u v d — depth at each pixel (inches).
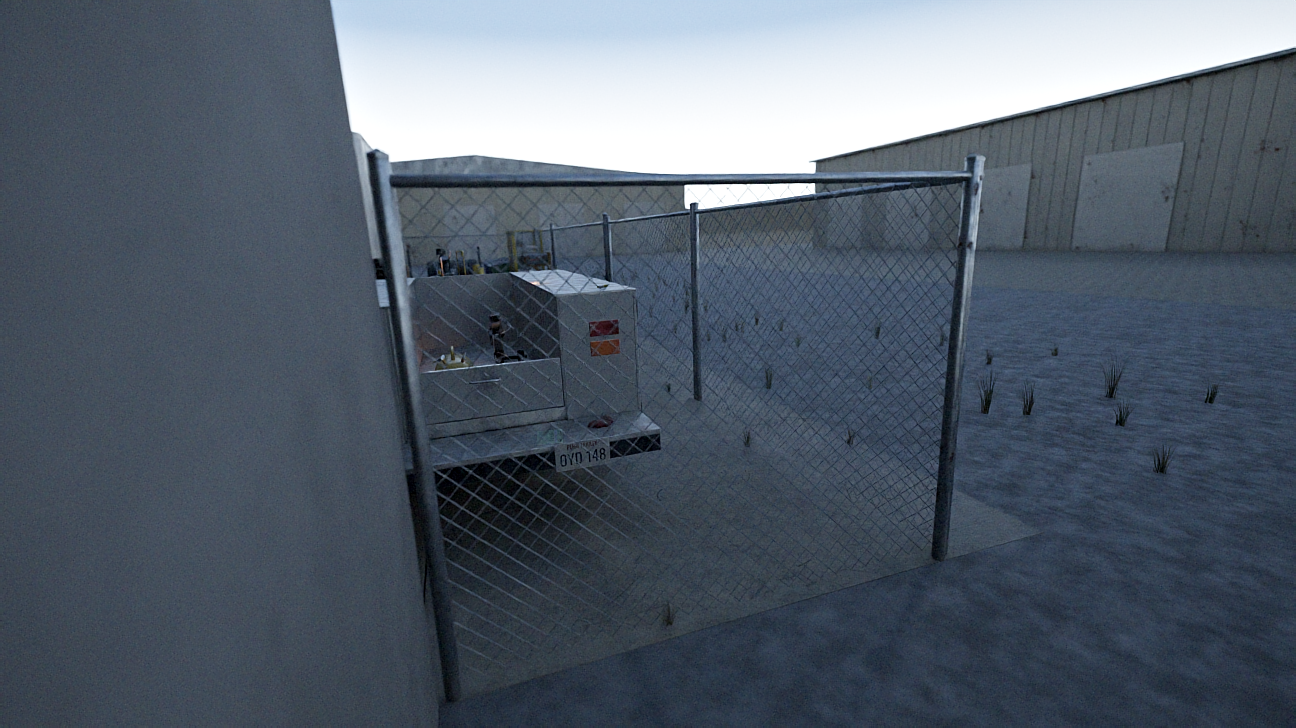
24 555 11.04
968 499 131.90
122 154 16.07
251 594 21.00
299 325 31.38
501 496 142.75
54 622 11.60
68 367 12.82
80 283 13.57
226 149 23.91
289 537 25.74
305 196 36.49
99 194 14.77
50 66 13.59
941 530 107.15
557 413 131.02
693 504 134.38
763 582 103.80
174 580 16.03
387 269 66.00
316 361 34.07
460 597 103.16
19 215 11.97
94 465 13.28
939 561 108.34
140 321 15.86
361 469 43.64
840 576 104.75
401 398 119.19
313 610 28.01
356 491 40.93
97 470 13.36
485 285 210.67
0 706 10.21
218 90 23.92
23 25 12.90
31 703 10.86
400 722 48.20
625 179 73.34
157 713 14.63
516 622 95.80
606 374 133.15
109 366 14.26
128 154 16.37
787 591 101.00
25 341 11.69
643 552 115.04
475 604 100.99
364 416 47.49
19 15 12.82
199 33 22.74
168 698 15.17
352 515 38.78
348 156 56.27
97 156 14.90
